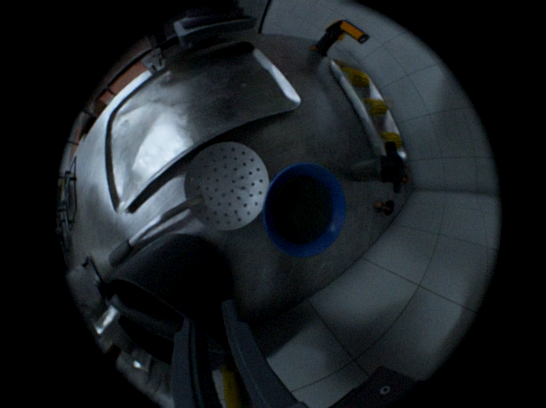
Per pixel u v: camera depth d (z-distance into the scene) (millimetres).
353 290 180
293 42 132
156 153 115
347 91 171
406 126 232
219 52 99
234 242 166
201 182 142
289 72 150
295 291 204
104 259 81
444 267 75
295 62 148
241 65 122
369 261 217
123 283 53
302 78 159
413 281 113
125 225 108
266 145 162
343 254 224
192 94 113
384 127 230
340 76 153
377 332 89
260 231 174
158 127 107
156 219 109
